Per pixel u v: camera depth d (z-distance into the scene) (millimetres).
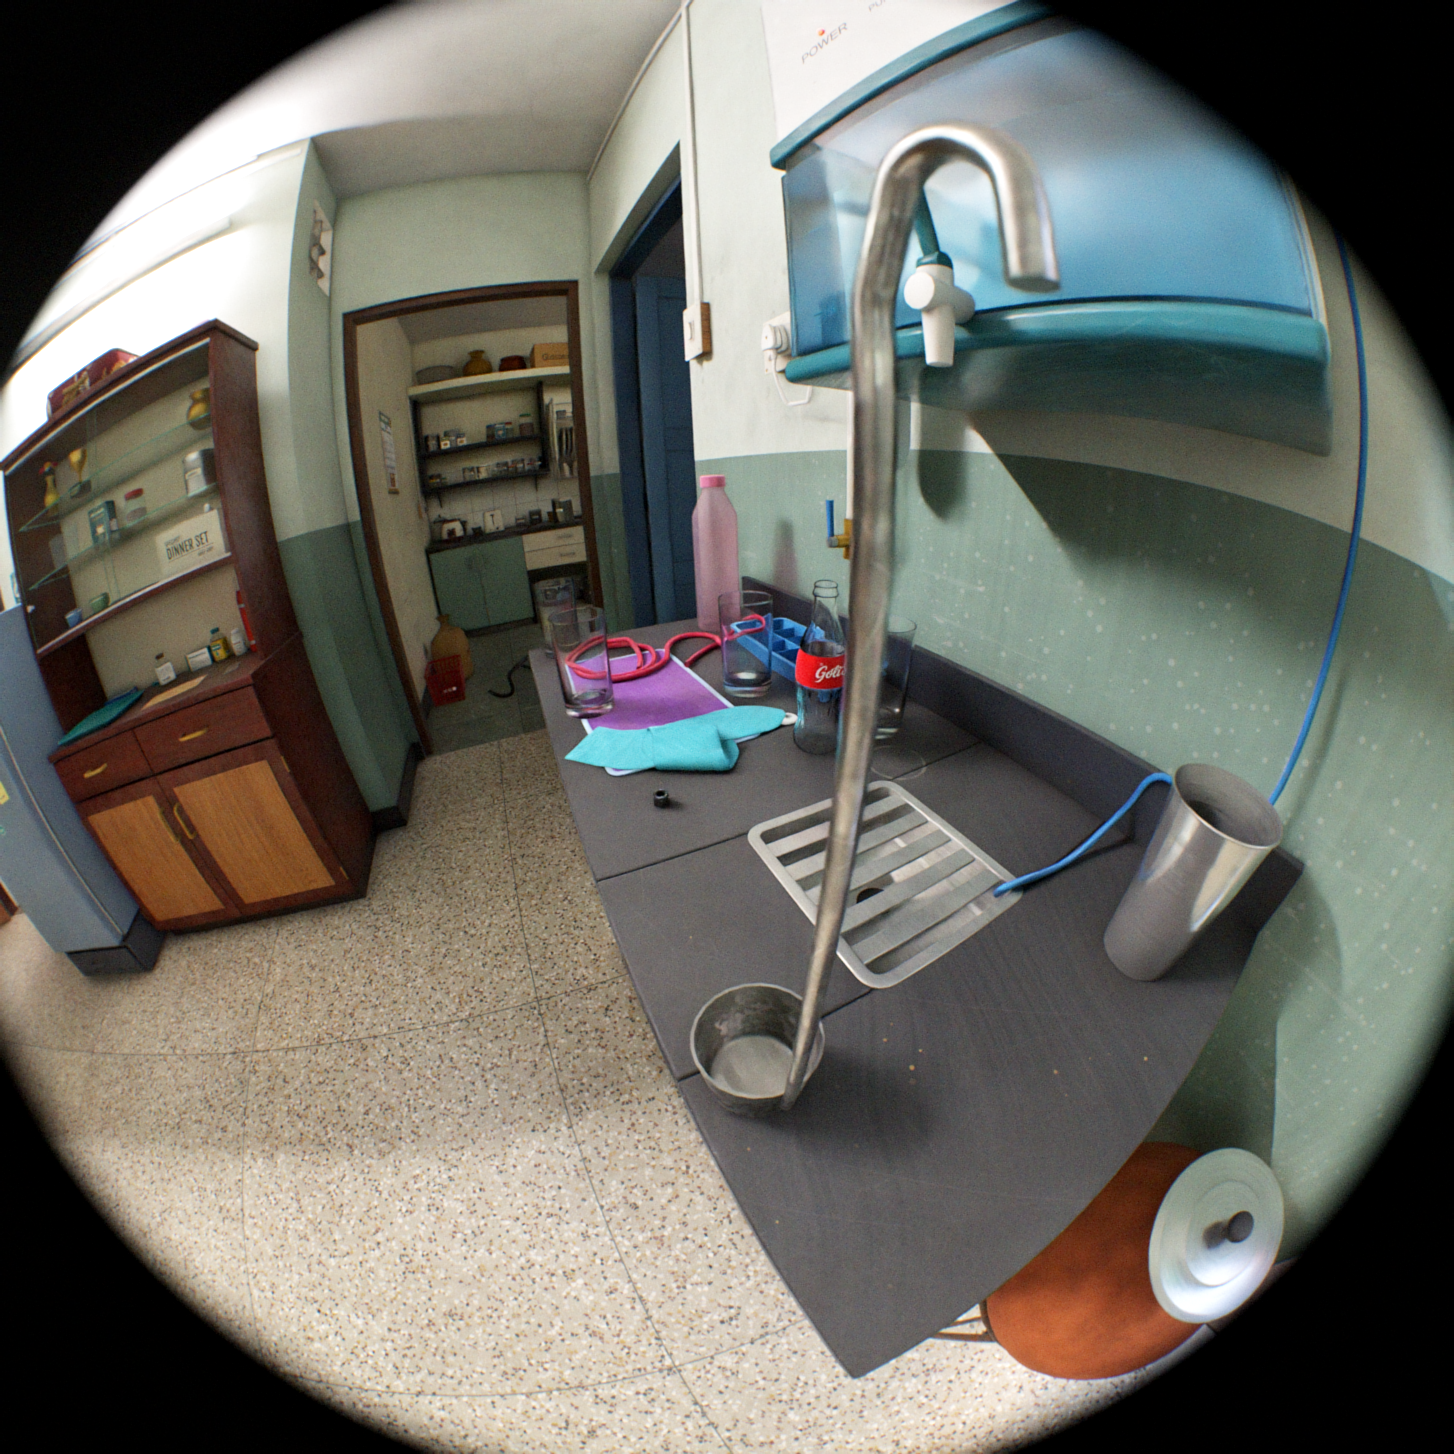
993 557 450
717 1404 243
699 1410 230
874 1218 142
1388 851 113
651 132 694
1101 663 365
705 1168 703
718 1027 225
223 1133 498
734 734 531
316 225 770
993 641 481
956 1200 141
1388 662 113
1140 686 331
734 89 404
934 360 190
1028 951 267
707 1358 337
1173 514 260
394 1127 695
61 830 558
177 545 767
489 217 1156
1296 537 167
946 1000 247
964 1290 97
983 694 485
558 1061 915
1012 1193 135
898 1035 232
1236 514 209
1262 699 223
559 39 369
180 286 459
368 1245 423
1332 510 131
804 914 320
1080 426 308
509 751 2141
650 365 1645
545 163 1058
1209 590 250
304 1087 711
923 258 164
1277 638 202
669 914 326
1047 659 421
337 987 1003
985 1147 162
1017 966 259
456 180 989
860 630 71
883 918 363
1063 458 337
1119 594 330
